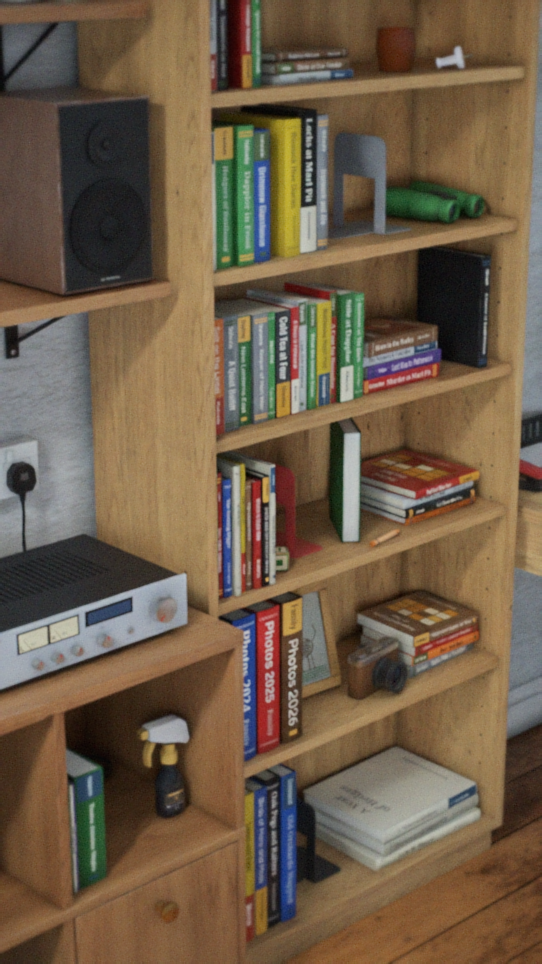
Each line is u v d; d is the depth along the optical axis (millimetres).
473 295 3047
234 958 2771
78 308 2440
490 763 3392
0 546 2795
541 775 3755
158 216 2583
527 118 2966
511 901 3273
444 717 3463
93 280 2463
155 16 2484
